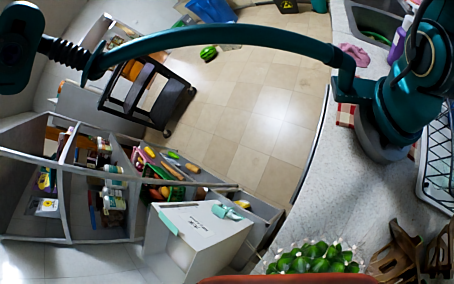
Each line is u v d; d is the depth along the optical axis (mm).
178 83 1662
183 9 1968
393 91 75
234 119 1366
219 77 1580
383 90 100
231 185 1136
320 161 242
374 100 122
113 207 472
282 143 1107
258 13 1536
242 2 1571
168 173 947
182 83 1611
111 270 289
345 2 189
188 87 1593
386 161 140
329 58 106
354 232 173
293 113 1096
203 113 1583
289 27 1221
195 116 1639
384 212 143
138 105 2567
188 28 98
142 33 1802
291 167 1041
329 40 950
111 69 4159
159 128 1614
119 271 315
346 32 213
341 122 225
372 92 126
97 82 1582
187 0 1654
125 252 440
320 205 226
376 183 168
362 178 189
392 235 112
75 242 242
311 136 998
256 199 1050
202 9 1323
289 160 1058
